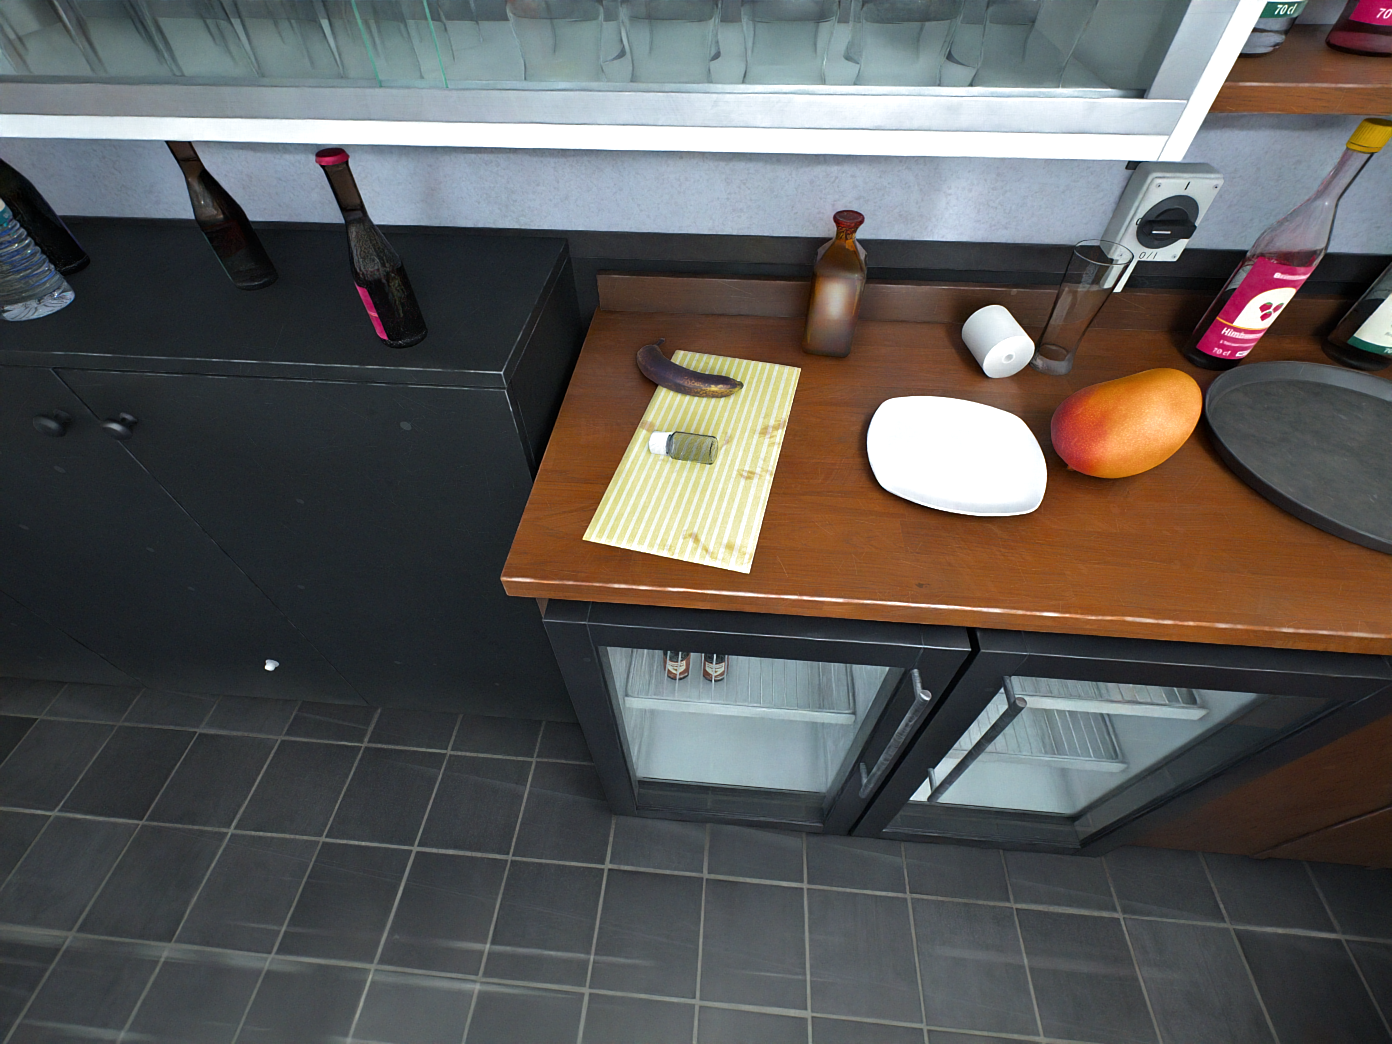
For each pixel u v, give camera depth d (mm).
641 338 945
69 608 1244
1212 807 1021
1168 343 924
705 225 903
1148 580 640
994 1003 1122
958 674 706
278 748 1443
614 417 822
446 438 792
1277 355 901
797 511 708
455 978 1155
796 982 1146
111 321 785
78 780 1401
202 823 1337
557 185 878
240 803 1363
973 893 1237
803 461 763
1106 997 1127
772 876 1261
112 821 1342
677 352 916
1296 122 749
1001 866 1268
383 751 1436
